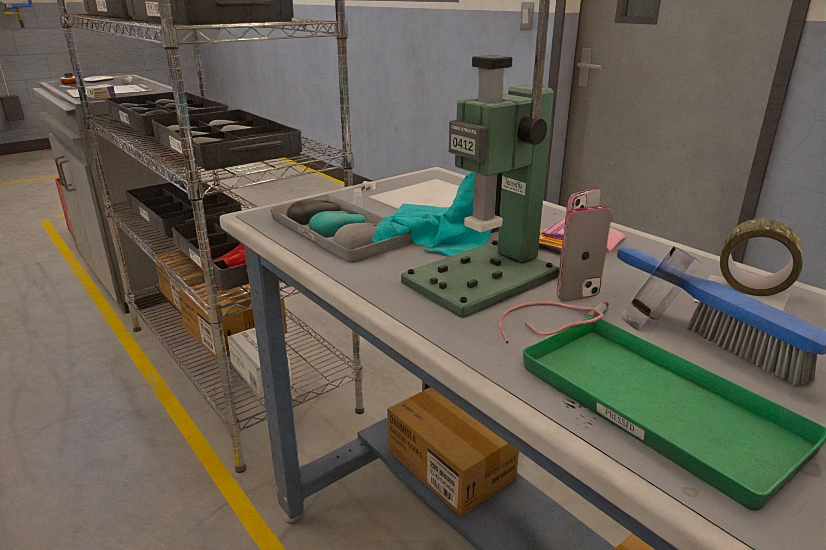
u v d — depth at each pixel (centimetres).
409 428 153.0
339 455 167.6
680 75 241.6
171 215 208.5
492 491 150.3
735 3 218.8
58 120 264.3
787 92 203.4
